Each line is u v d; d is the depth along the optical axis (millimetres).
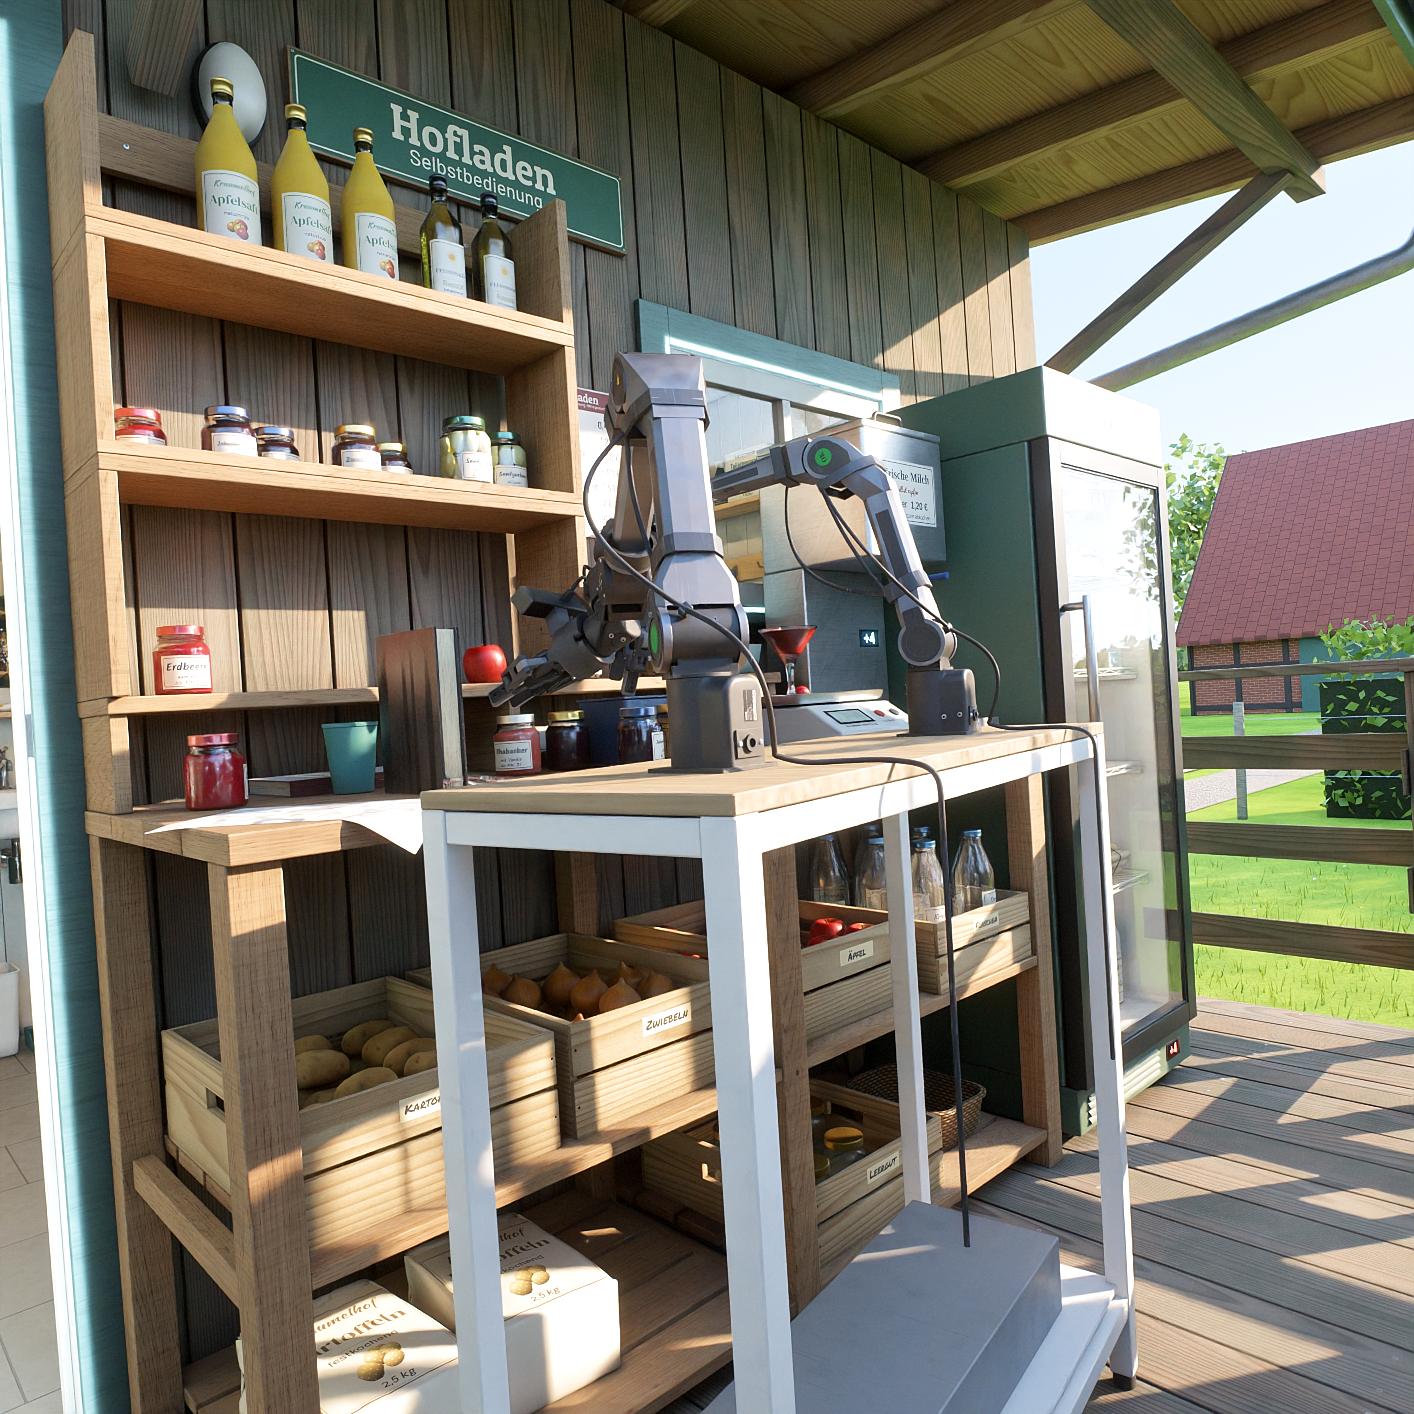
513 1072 1240
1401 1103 2233
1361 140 2739
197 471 1334
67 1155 1368
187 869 1505
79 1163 1377
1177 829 2476
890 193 2828
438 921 869
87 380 1272
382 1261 1687
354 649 1698
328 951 1647
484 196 1765
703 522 935
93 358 1254
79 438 1316
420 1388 1182
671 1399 1341
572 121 2060
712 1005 695
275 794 1464
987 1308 1198
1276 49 2350
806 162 2576
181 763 1505
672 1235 1769
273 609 1608
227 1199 1204
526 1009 1385
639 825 730
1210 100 2377
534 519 1770
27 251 1377
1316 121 2805
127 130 1450
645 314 2156
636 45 2191
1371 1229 1744
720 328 2312
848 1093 1988
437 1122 1168
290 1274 1004
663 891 2149
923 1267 1293
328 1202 1076
